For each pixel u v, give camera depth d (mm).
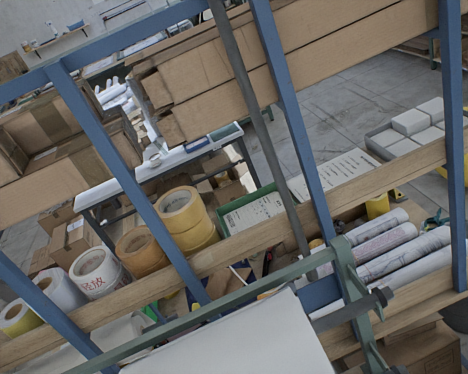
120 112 746
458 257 999
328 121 3699
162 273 817
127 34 573
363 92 3901
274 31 599
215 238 869
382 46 697
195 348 640
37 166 670
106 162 637
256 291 729
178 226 813
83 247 3106
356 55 693
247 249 842
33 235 4056
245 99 622
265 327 625
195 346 643
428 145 826
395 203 1442
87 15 5949
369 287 1113
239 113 693
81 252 3122
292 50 660
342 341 1097
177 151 2592
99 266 834
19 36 5867
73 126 729
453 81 726
